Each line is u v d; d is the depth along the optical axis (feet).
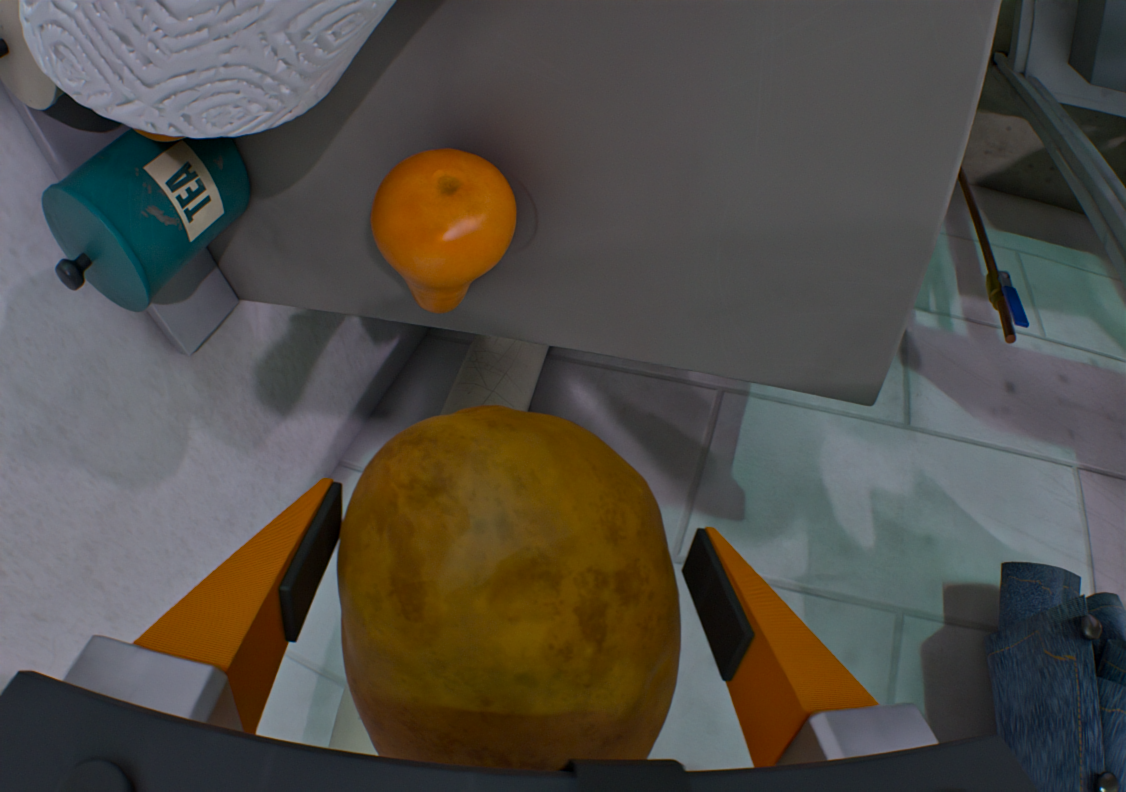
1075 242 2.539
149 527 1.361
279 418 1.804
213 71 0.422
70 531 1.117
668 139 0.728
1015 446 1.804
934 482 1.772
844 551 1.675
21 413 0.957
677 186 0.783
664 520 1.834
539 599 0.292
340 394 2.086
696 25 0.589
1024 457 1.769
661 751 1.387
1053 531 1.573
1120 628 1.136
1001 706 1.025
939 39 0.487
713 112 0.674
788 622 0.297
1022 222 2.684
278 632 0.255
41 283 0.948
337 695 1.569
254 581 0.242
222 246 1.290
